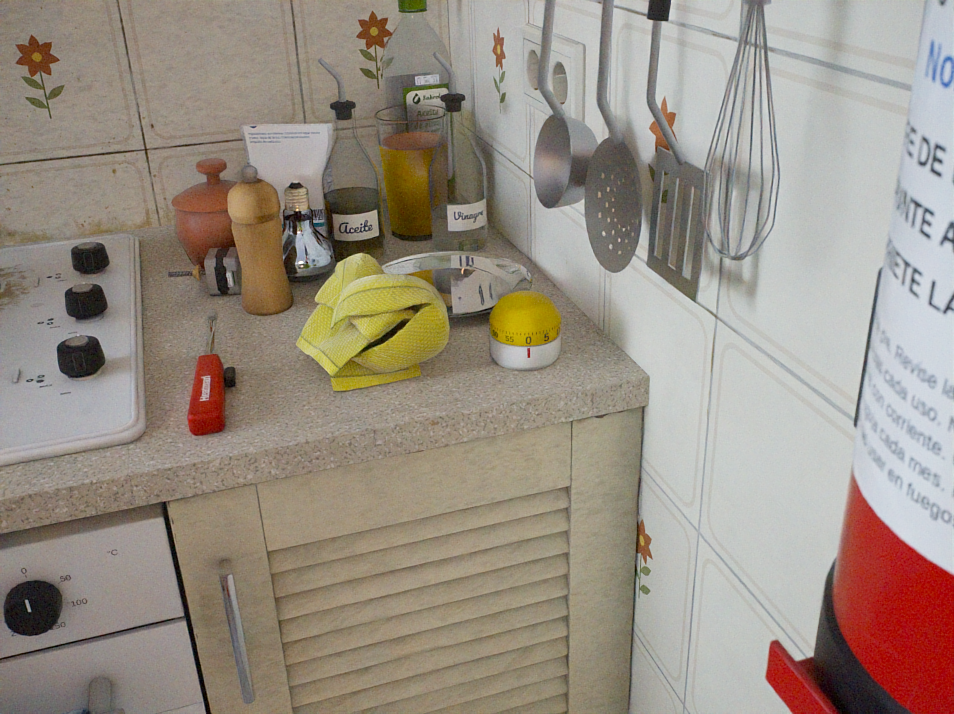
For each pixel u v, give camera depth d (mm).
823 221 595
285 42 1222
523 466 873
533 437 863
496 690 984
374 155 1319
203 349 939
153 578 801
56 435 782
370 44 1257
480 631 944
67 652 805
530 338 862
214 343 923
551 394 843
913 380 290
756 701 780
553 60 936
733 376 729
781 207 634
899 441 301
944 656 302
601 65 704
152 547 789
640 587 973
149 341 957
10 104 1153
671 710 949
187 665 849
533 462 875
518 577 931
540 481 886
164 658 838
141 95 1195
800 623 697
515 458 866
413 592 904
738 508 755
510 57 1076
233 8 1187
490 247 1167
